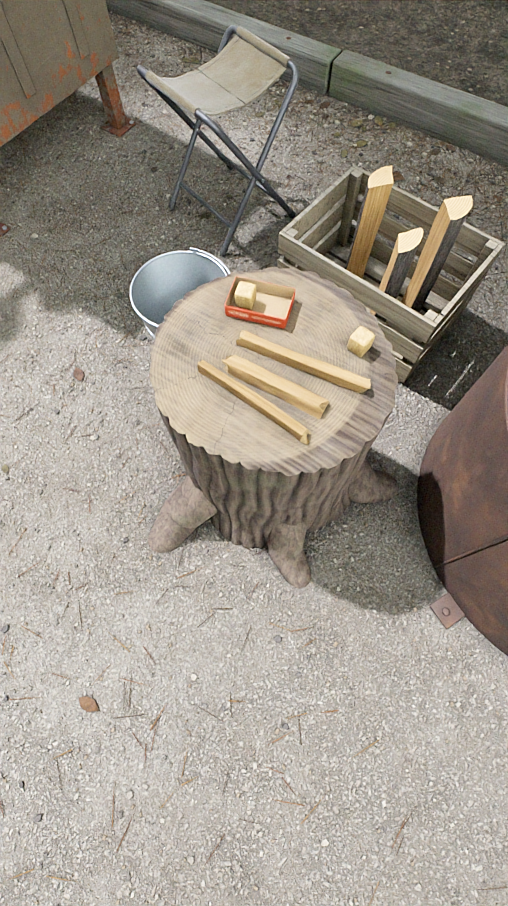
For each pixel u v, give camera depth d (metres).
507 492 0.704
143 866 0.836
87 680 0.956
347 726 0.918
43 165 1.583
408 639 0.979
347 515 1.086
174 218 1.472
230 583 1.029
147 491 1.116
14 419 1.194
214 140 1.621
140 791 0.880
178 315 0.737
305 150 1.595
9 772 0.895
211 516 1.010
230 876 0.829
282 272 0.769
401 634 0.983
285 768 0.892
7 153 1.610
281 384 0.662
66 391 1.229
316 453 0.640
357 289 1.067
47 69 1.311
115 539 1.071
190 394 0.679
